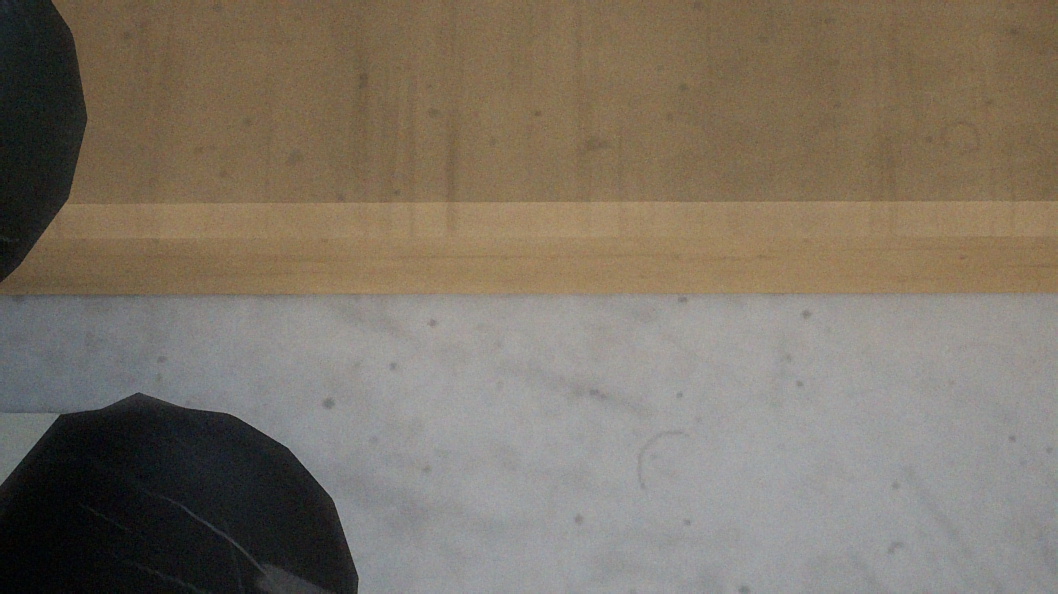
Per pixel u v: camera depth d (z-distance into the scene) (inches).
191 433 3.54
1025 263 8.29
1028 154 8.16
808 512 8.25
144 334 8.59
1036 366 8.44
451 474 8.34
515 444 8.38
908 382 8.43
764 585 8.15
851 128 8.22
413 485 8.33
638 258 8.29
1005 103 8.24
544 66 8.35
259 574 3.45
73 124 3.45
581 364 8.50
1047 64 8.30
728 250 8.24
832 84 8.29
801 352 8.49
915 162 8.16
